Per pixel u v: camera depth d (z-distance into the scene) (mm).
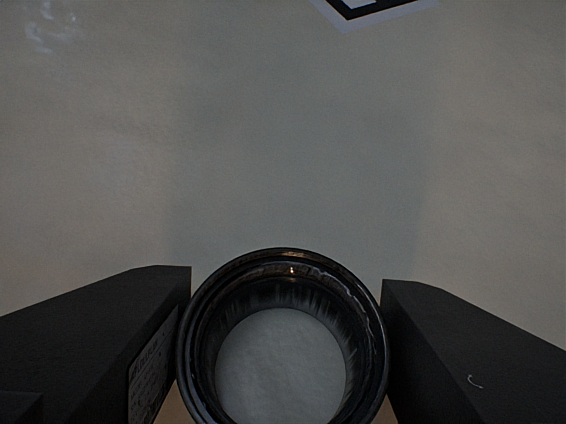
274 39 211
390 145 174
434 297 104
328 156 169
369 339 101
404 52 210
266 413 116
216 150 168
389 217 154
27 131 169
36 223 146
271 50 206
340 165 167
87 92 183
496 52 214
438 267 143
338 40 213
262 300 124
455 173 167
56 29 208
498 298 138
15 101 178
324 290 113
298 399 118
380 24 223
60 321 76
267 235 147
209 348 109
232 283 108
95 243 142
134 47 202
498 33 224
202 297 104
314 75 196
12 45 200
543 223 156
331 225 151
